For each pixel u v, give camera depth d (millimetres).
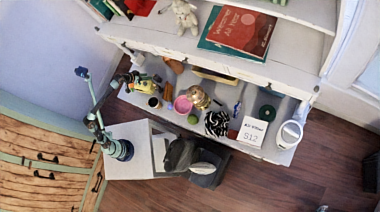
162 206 2193
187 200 2138
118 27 1147
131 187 2361
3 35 1272
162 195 2231
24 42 1556
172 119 1446
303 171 1862
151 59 1630
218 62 905
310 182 1801
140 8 1135
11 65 1486
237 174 2070
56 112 2209
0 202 978
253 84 1347
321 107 1902
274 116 1193
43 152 1516
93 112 1194
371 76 1002
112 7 1095
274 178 1942
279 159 1172
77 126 2142
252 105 1313
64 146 1738
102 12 1113
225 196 2039
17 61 1545
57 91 2149
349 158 1705
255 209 1904
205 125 1337
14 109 1209
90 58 2453
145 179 2340
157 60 1611
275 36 859
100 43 2513
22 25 1456
